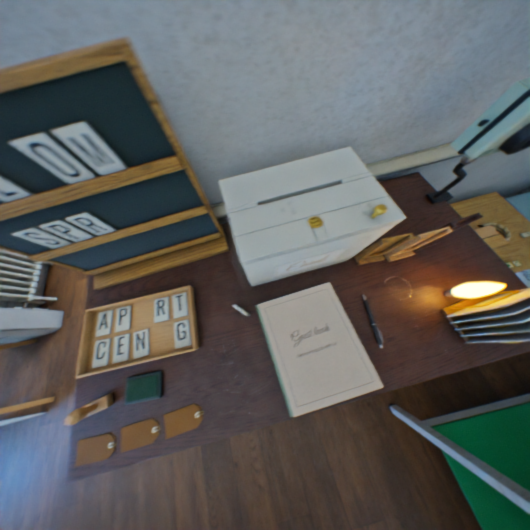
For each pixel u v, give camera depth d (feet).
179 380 1.215
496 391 3.024
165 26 0.643
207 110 0.914
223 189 1.004
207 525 2.717
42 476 3.121
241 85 0.855
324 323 1.203
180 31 0.662
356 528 2.574
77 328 4.109
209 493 2.851
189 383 1.203
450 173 2.147
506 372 3.111
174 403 1.166
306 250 0.905
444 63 0.994
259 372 1.192
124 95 0.576
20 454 3.273
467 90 1.184
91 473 1.065
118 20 0.607
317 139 1.239
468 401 3.006
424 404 3.041
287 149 1.252
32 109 0.546
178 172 0.885
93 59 0.488
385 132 1.332
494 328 1.038
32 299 4.021
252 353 1.240
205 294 1.438
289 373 1.109
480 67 1.066
